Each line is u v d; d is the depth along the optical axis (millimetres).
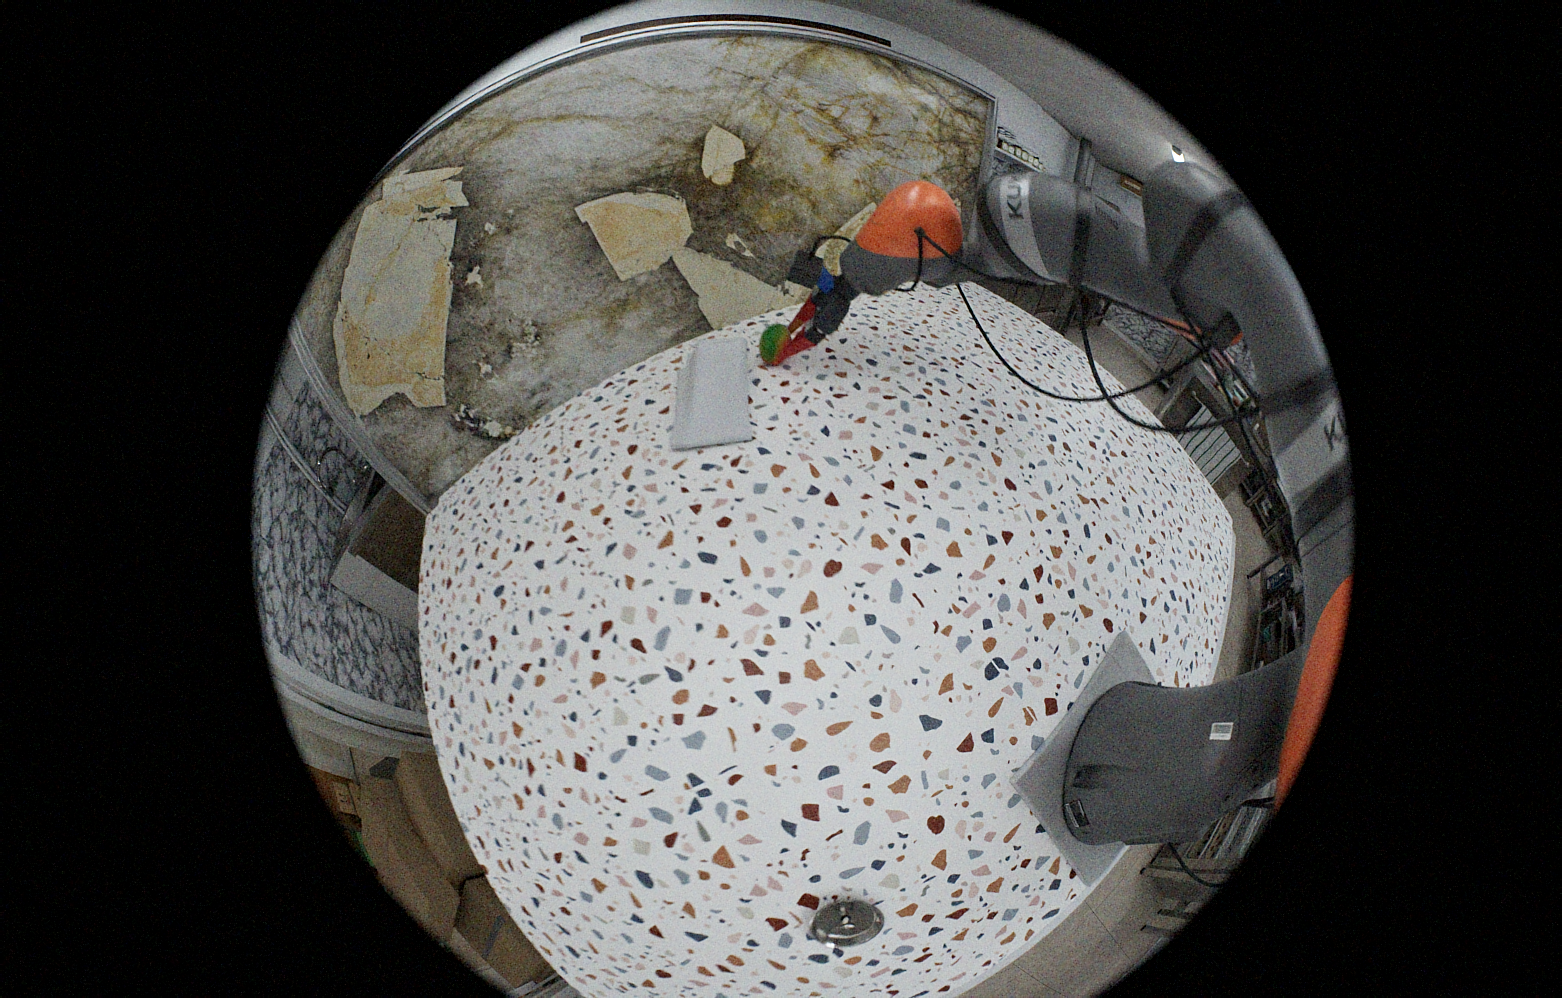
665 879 222
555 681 341
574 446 548
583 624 382
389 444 328
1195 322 104
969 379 615
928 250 328
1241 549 1155
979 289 919
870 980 131
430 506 485
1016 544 427
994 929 155
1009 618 375
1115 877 419
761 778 298
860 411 558
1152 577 382
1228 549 386
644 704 336
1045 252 199
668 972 126
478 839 182
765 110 305
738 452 517
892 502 465
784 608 395
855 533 442
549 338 495
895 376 611
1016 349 700
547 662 353
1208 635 304
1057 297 1639
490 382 462
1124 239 133
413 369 296
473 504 494
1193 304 102
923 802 275
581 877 202
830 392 585
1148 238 105
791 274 424
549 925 128
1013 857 217
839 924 191
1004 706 322
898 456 507
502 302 368
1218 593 339
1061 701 313
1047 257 203
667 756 306
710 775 298
